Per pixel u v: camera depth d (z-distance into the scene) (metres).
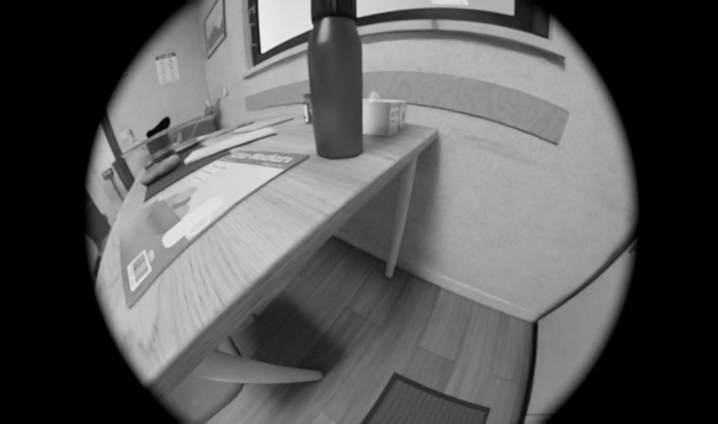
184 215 0.130
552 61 0.164
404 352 0.586
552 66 0.172
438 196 0.586
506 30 0.178
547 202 0.355
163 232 0.109
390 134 0.328
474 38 0.248
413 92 0.423
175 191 0.176
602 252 0.252
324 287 0.840
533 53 0.185
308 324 0.684
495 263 0.578
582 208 0.277
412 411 0.386
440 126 0.450
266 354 0.551
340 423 0.360
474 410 0.337
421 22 0.268
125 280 0.061
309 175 0.191
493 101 0.317
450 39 0.281
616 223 0.193
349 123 0.200
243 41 0.584
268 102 0.763
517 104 0.283
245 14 0.474
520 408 0.272
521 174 0.376
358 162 0.218
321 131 0.206
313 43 0.135
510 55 0.225
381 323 0.695
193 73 0.900
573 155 0.245
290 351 0.579
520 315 0.600
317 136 0.216
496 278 0.608
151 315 0.054
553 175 0.311
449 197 0.563
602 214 0.228
